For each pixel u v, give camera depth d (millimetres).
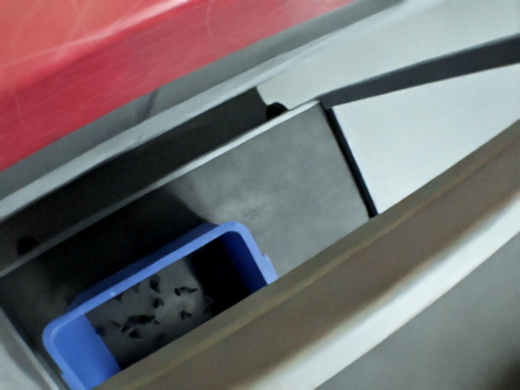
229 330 110
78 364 600
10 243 835
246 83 569
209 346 109
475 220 99
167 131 916
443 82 1124
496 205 101
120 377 110
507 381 143
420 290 93
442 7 1106
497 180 112
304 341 88
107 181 887
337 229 873
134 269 680
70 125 77
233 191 800
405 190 1113
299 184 839
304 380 86
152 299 767
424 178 1130
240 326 111
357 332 88
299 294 109
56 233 863
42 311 713
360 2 223
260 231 823
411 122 1101
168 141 919
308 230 854
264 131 808
